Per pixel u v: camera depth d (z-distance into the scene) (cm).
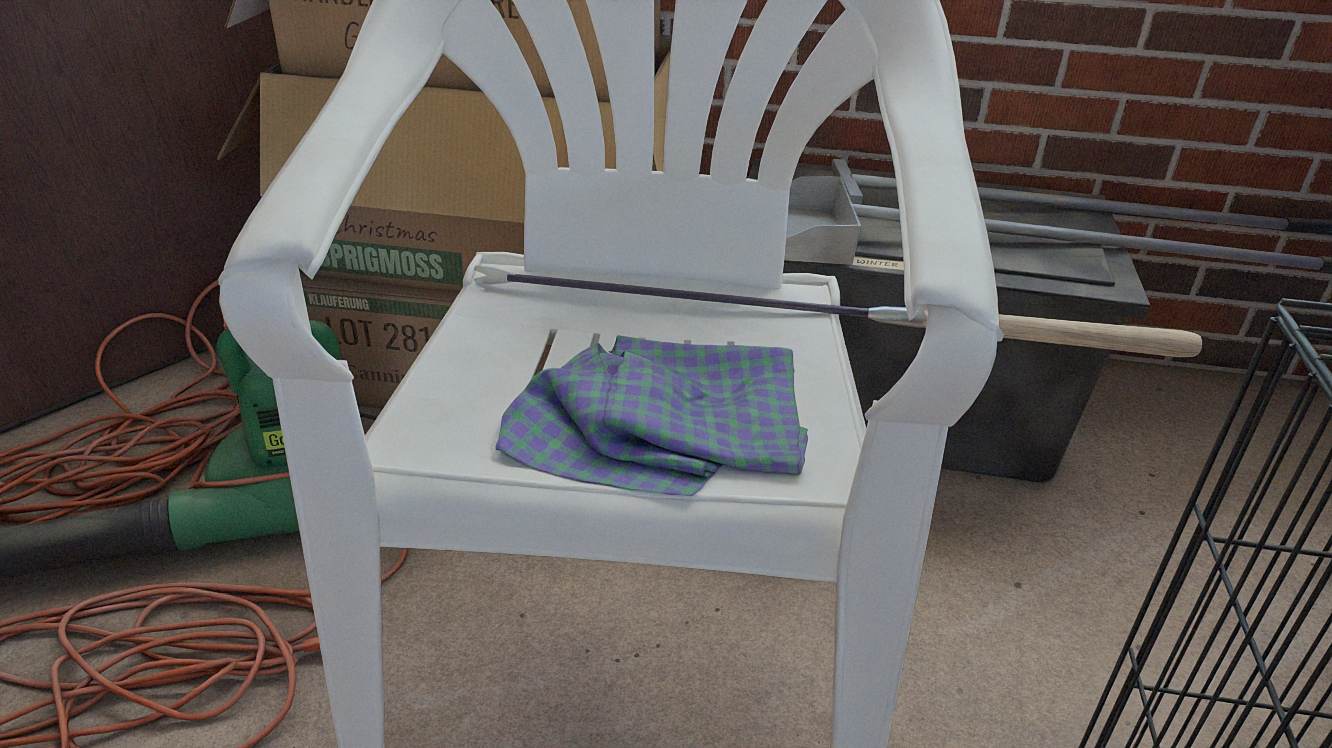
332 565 85.4
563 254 116.3
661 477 85.5
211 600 127.5
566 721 114.8
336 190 76.9
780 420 93.4
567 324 108.6
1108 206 152.8
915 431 73.4
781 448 89.0
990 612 131.2
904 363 145.3
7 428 155.0
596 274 116.8
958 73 160.5
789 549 82.1
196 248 168.7
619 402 89.3
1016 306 135.9
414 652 122.3
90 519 128.0
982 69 159.5
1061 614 131.4
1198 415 170.8
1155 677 123.2
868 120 167.1
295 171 77.9
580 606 129.5
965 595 133.6
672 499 83.3
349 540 83.7
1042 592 134.6
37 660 119.3
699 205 113.9
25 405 155.9
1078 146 163.8
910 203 78.0
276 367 73.5
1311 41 149.4
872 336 143.6
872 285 138.5
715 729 114.6
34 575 130.7
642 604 130.2
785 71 164.8
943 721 116.6
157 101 156.4
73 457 145.1
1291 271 170.2
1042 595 134.1
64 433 154.2
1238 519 60.6
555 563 135.9
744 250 114.8
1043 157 165.8
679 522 82.3
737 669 121.9
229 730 112.2
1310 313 173.8
